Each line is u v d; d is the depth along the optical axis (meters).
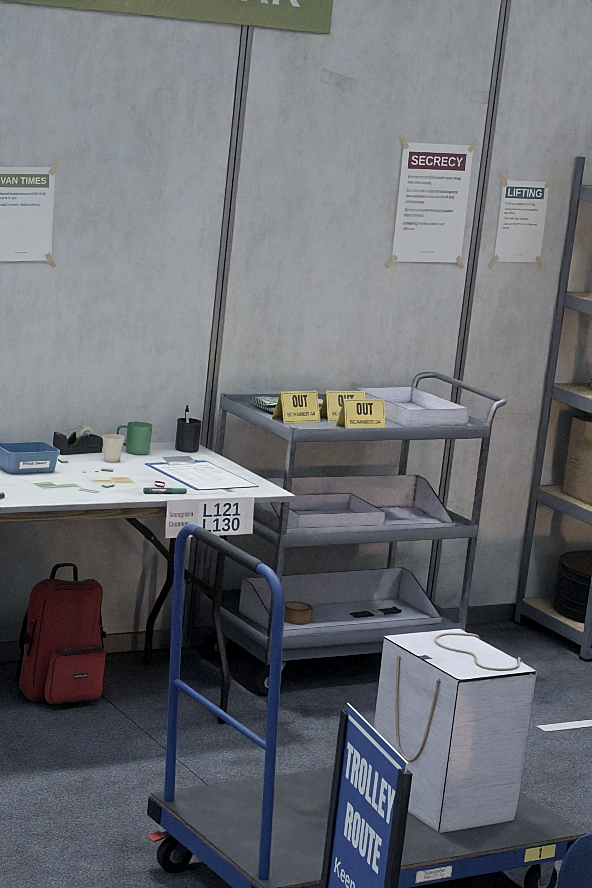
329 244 6.793
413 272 6.996
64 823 5.358
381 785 2.579
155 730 6.098
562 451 7.540
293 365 6.841
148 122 6.341
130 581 6.726
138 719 6.174
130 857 5.194
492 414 6.616
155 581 6.775
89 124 6.241
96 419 6.509
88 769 5.741
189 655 6.818
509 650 7.255
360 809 2.644
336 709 6.452
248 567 4.606
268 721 4.591
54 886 4.982
